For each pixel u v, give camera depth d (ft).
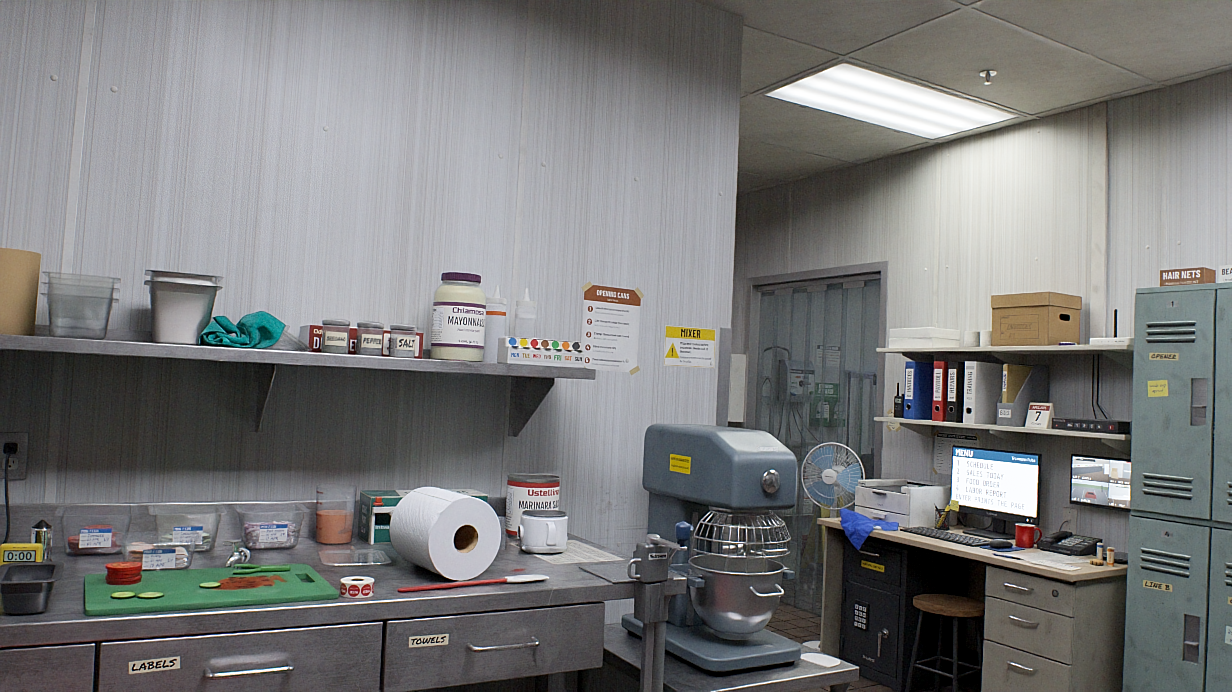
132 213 7.440
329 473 8.218
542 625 6.498
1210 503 10.121
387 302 8.519
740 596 8.028
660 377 10.035
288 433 8.044
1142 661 10.641
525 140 9.257
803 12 10.512
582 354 8.527
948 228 15.357
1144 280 12.279
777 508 8.206
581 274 9.563
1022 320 12.943
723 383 10.457
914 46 11.346
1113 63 11.478
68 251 7.192
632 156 9.906
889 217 16.575
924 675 13.753
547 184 9.382
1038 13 10.137
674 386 10.126
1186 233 11.806
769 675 7.958
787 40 11.350
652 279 10.006
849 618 14.525
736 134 10.632
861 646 14.250
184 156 7.650
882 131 15.119
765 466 8.122
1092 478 12.492
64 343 6.329
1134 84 12.180
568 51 9.533
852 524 13.988
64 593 5.584
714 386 10.402
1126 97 12.659
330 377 8.240
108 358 7.333
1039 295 12.712
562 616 6.579
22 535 6.886
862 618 14.212
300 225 8.129
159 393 7.522
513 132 9.200
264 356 7.018
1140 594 10.732
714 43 10.497
